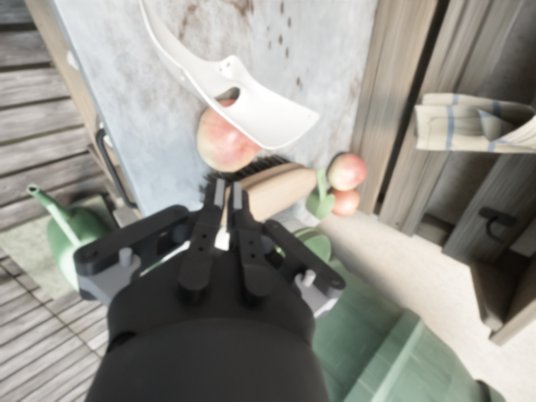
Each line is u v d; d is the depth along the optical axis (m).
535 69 0.391
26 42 0.746
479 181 0.507
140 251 0.119
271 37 0.323
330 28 0.386
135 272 0.110
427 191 0.509
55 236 0.868
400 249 0.720
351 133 0.578
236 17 0.280
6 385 1.161
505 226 0.436
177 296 0.096
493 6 0.340
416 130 0.404
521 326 0.371
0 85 0.748
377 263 0.810
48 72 0.805
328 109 0.476
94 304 1.288
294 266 0.138
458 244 0.508
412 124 0.476
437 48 0.401
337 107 0.493
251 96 0.273
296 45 0.356
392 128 0.507
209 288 0.103
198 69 0.261
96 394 0.060
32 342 1.156
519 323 0.371
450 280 0.646
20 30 0.730
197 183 0.344
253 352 0.062
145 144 0.274
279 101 0.284
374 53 0.472
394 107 0.487
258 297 0.098
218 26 0.271
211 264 0.105
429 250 0.654
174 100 0.274
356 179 0.537
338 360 0.475
